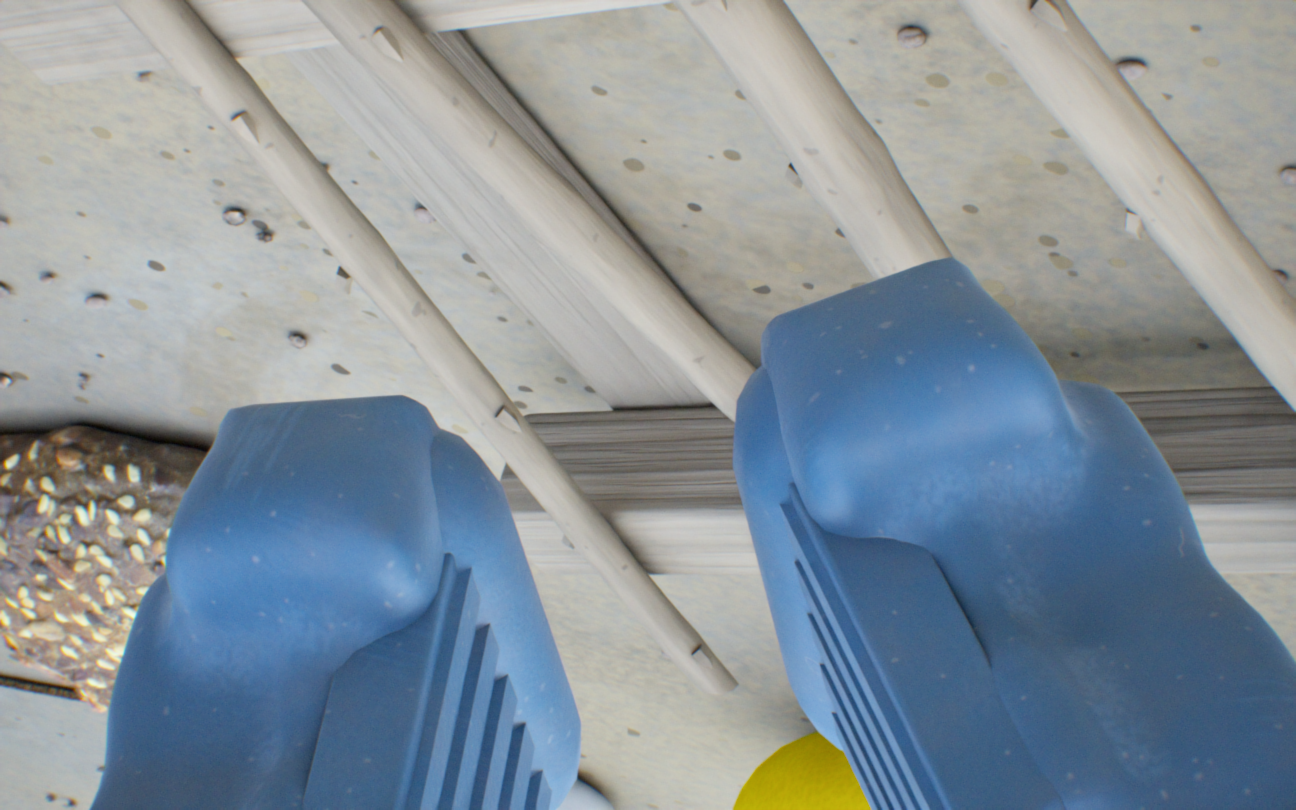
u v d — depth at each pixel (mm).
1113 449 170
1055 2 343
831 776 620
